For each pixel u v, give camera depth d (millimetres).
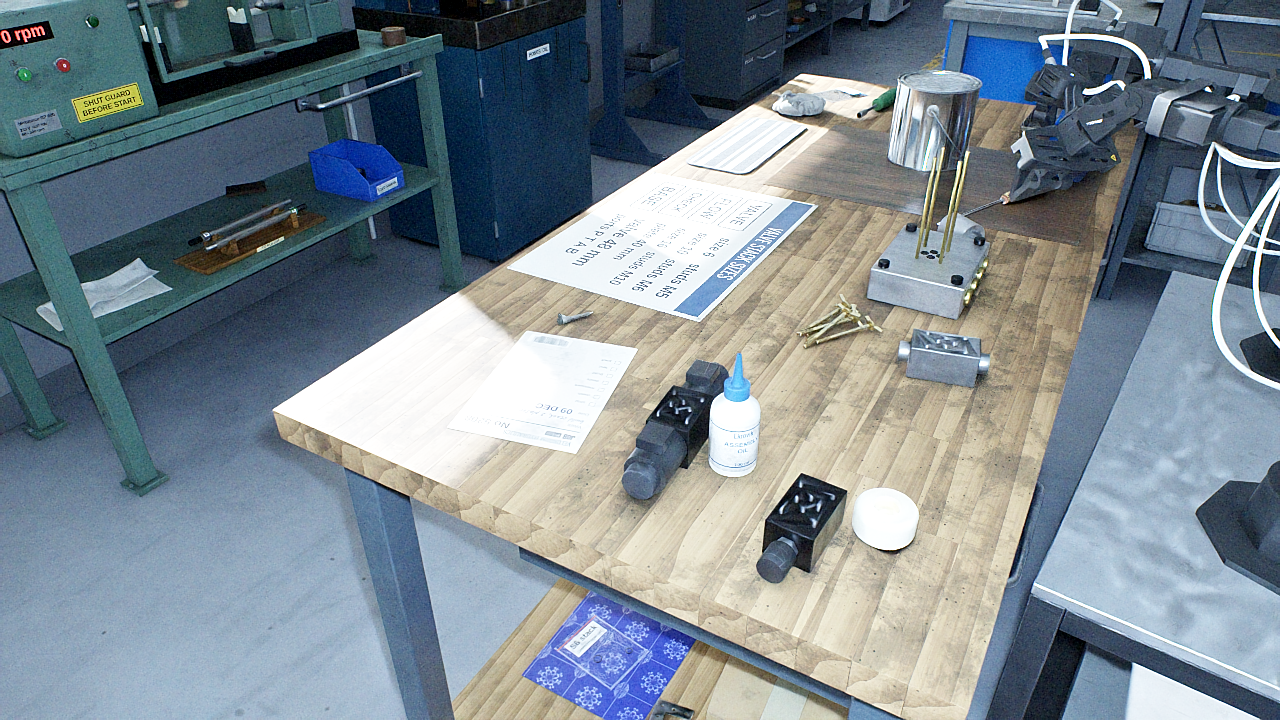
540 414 937
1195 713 1300
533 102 3038
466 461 873
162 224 2467
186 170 2594
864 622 696
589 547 770
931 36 6154
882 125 1762
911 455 873
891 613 704
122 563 1925
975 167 1554
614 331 1085
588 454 880
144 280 2167
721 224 1350
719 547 768
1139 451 1140
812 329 1061
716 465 846
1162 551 988
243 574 1894
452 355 1041
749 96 4832
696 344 1057
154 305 2063
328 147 2676
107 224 2431
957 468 855
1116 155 1099
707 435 896
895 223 1353
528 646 1460
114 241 2373
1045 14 2570
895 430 908
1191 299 1484
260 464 2212
